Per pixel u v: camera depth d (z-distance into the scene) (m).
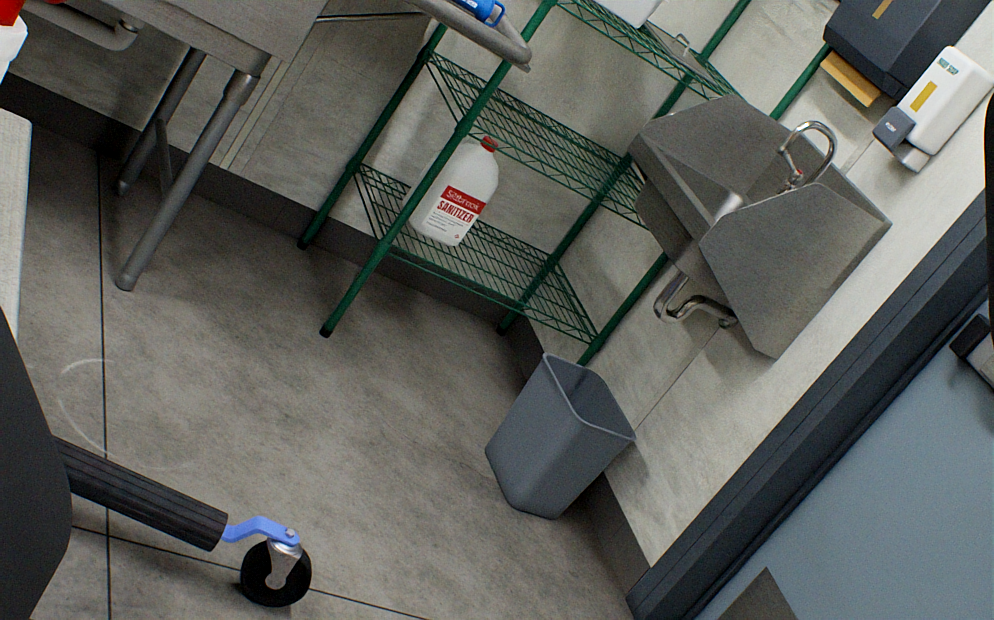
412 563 2.528
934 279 2.528
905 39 2.682
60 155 2.993
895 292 2.599
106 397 2.354
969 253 2.480
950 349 2.577
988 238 0.084
